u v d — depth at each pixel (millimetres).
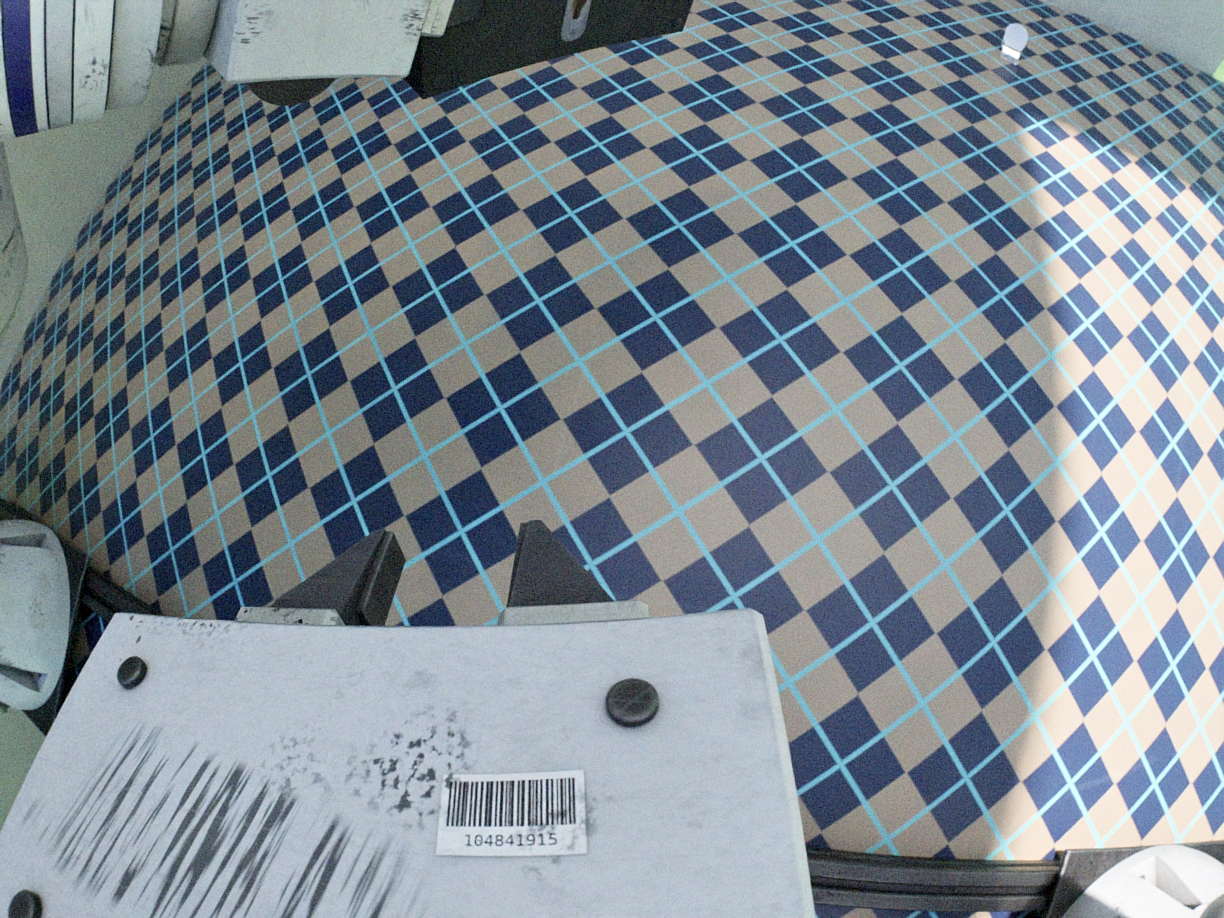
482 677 71
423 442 430
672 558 378
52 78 95
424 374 449
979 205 437
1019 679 315
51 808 50
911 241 432
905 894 258
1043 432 365
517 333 449
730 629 73
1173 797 253
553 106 539
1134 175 431
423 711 67
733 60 535
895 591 350
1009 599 334
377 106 591
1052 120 467
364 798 57
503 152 523
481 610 383
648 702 64
